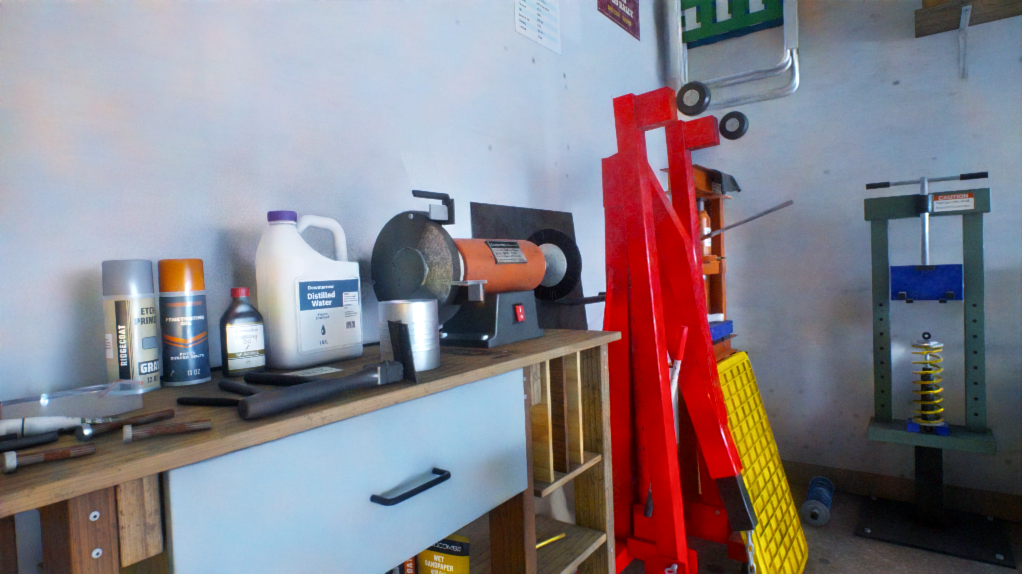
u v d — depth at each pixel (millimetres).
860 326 2600
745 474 1799
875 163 2535
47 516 546
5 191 857
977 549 2089
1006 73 2264
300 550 682
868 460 2608
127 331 840
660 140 3003
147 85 1016
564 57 2206
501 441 1007
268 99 1204
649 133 2883
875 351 2367
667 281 1757
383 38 1464
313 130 1292
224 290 1123
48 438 596
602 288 2439
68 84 922
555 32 2150
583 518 1402
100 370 952
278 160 1221
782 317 2791
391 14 1487
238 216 1148
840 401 2662
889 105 2494
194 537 584
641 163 1597
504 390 1016
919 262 2460
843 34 2581
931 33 2377
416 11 1561
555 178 2140
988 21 2276
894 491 2555
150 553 563
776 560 1824
